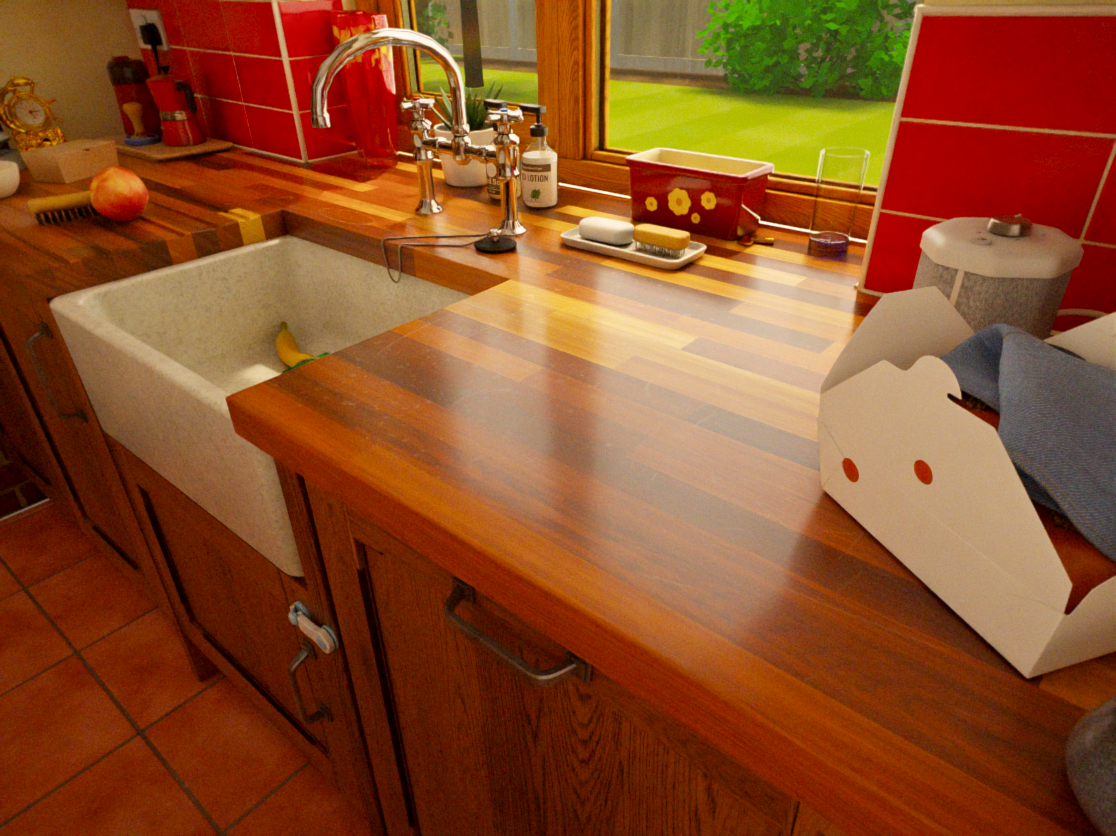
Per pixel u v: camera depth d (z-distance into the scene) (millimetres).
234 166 1652
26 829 1325
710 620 486
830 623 482
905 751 404
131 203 1267
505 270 1058
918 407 459
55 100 1756
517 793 768
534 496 604
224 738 1466
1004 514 417
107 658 1644
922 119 840
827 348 823
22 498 2098
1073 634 419
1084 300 809
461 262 1090
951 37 791
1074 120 753
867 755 403
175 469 1042
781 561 532
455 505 596
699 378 770
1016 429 423
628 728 579
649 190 1200
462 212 1313
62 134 1788
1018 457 412
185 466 1004
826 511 580
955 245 652
